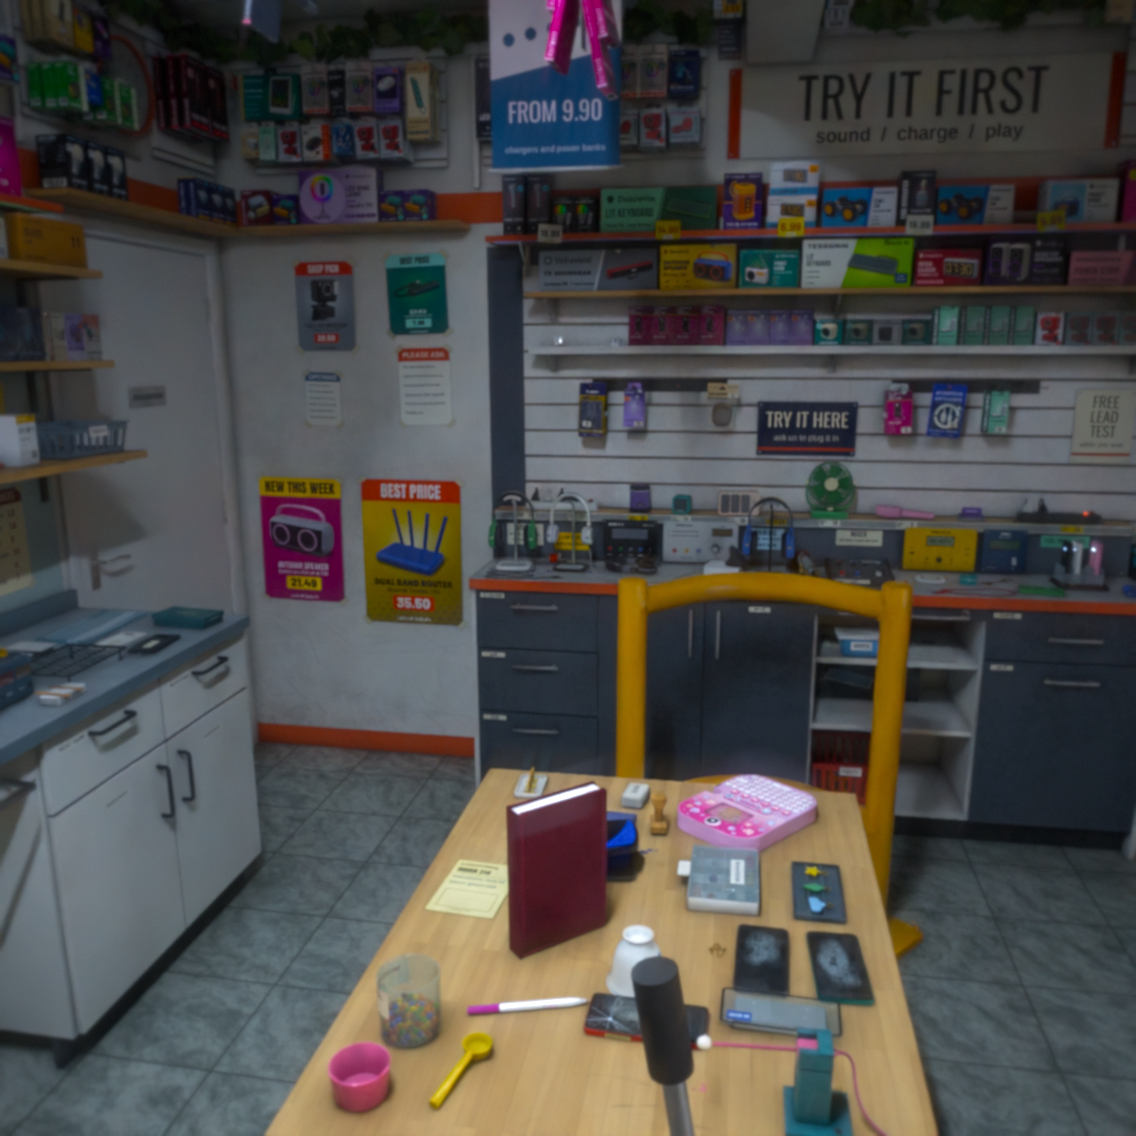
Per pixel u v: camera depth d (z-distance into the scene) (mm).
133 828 2456
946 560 3485
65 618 2934
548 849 1300
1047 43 3198
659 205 3385
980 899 3038
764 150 3417
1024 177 3297
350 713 4195
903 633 2585
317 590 4091
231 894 3084
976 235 3329
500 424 3803
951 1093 2237
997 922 2914
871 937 1355
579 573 3510
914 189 3229
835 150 3377
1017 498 3529
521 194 3448
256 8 1618
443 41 3433
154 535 3483
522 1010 1205
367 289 3778
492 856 1580
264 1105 2210
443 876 1519
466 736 4123
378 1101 1050
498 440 3818
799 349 3406
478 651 3512
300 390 3916
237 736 2963
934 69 3269
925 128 3313
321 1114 1040
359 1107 1039
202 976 2674
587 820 1329
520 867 1279
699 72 3340
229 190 3622
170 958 2754
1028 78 3225
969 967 2701
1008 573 3485
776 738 3389
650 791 1812
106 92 2884
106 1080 2284
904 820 3435
